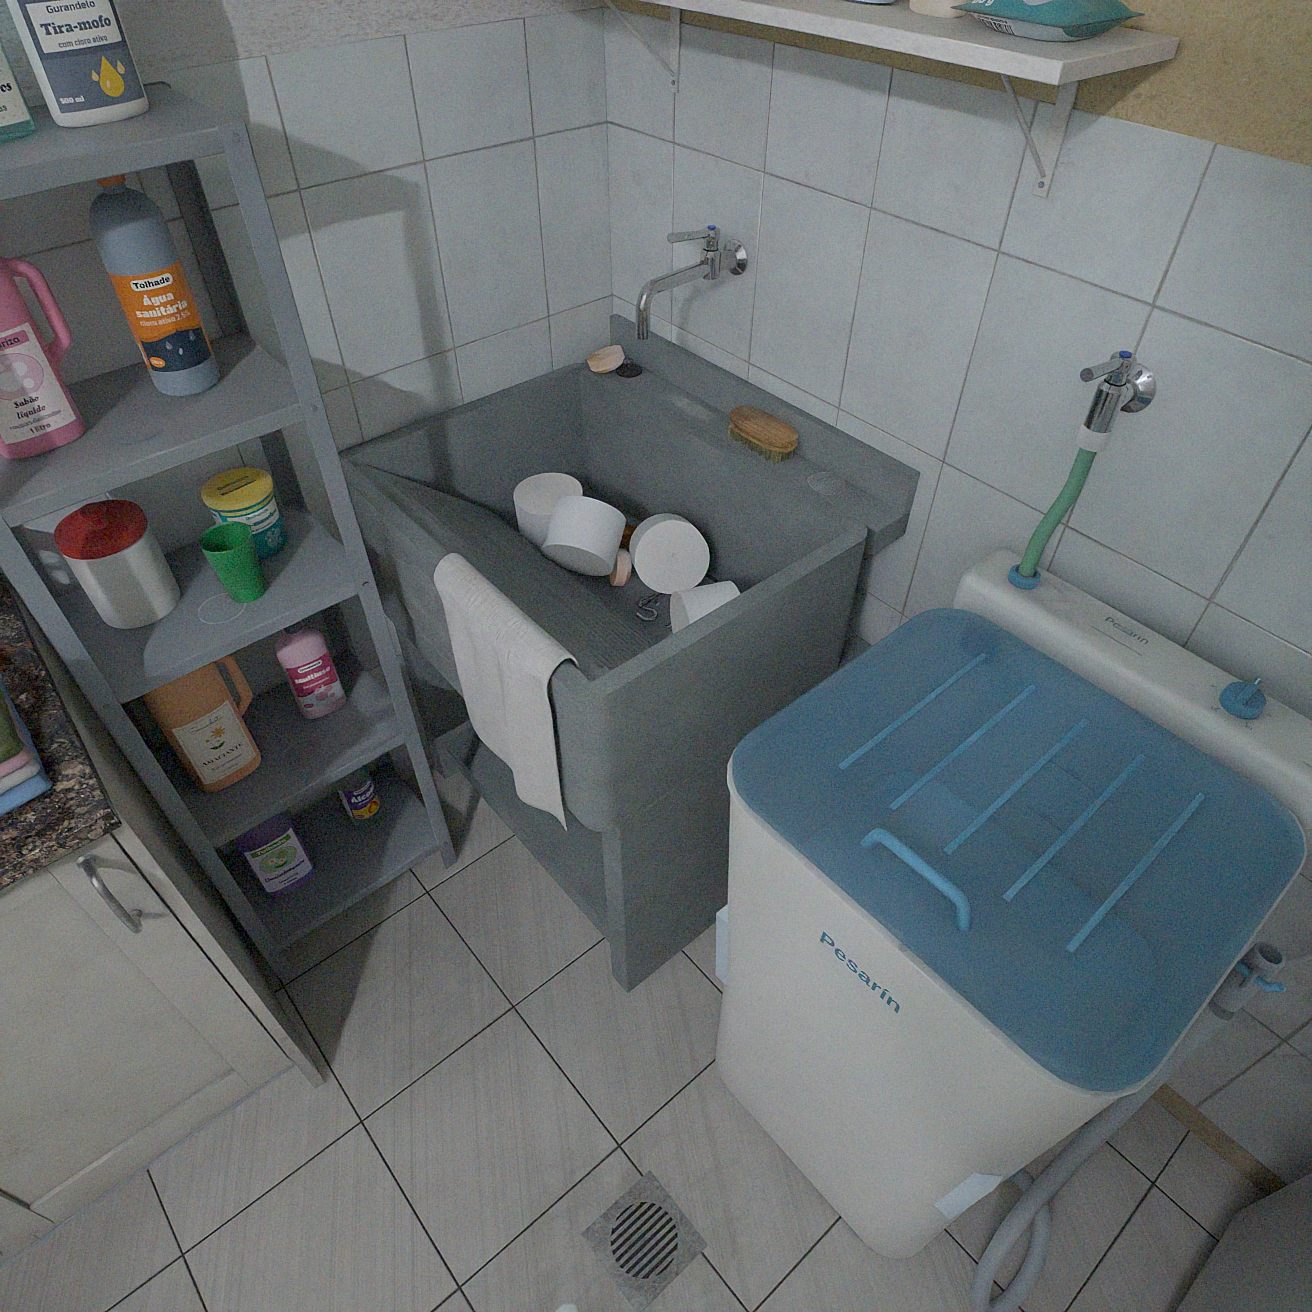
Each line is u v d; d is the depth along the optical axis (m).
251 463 1.398
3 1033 1.042
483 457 1.652
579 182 1.508
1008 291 1.076
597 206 1.559
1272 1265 1.116
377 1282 1.368
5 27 0.926
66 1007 1.088
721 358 1.540
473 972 1.742
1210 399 0.953
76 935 1.037
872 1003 0.933
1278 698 1.049
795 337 1.384
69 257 1.083
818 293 1.307
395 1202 1.450
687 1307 1.350
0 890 0.881
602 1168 1.492
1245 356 0.906
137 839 1.012
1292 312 0.854
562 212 1.519
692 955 1.771
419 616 1.452
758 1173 1.487
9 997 1.019
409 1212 1.440
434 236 1.392
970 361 1.166
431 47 1.228
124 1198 1.445
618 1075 1.602
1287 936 1.191
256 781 1.504
